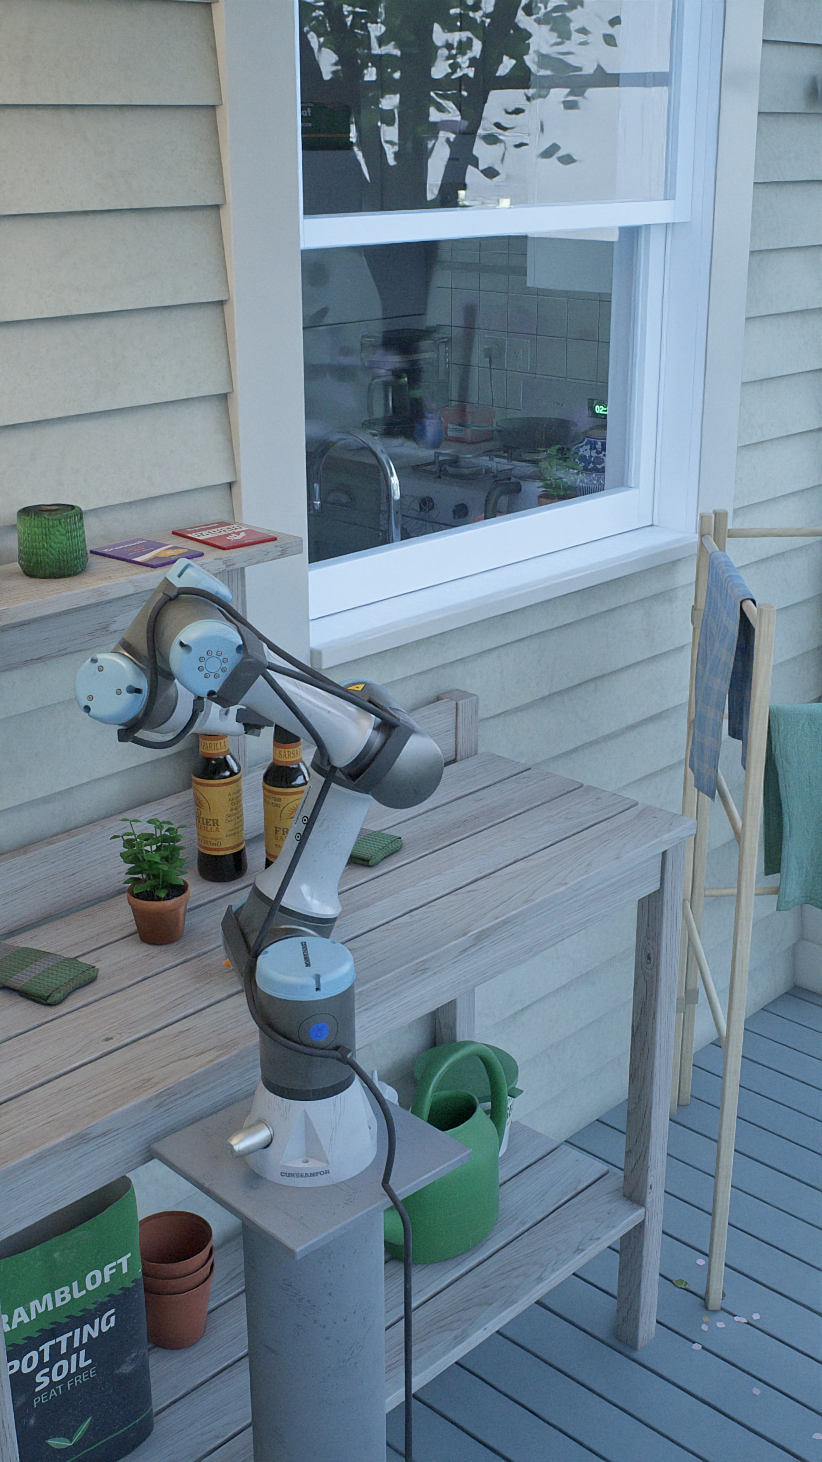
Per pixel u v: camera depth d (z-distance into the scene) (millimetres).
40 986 1740
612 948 2940
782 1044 3290
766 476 2942
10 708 1873
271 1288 1553
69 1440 1844
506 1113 2376
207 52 1858
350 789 1546
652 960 2235
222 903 1959
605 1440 2289
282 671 1366
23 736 1906
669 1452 2267
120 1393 1881
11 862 1864
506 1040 2775
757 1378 2406
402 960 1824
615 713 2770
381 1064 2538
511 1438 2293
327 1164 1501
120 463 1908
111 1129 1544
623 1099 3095
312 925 1573
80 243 1801
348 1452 1620
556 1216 2348
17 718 1897
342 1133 1507
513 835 2144
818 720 2817
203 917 1924
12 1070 1611
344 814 1558
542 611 2556
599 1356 2449
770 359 2857
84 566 1767
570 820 2190
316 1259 1528
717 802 3104
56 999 1726
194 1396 2013
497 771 2357
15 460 1808
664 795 2951
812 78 2751
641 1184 2360
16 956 1801
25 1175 1480
